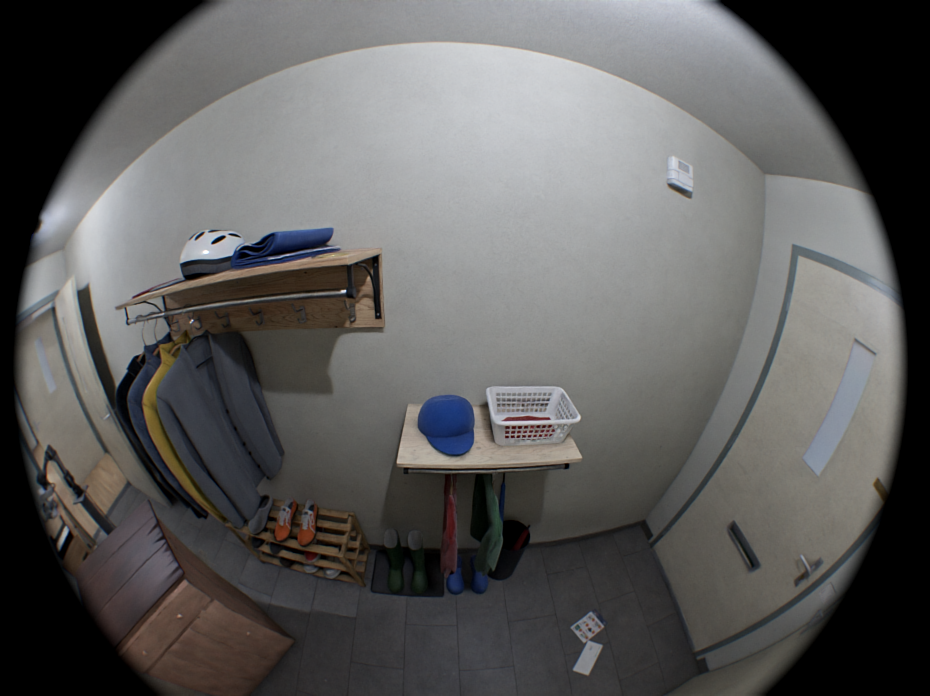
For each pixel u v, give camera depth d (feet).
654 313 2.877
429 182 2.208
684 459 4.342
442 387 3.230
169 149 1.360
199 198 1.886
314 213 2.248
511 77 1.654
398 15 0.913
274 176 1.987
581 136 1.959
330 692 1.984
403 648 3.157
